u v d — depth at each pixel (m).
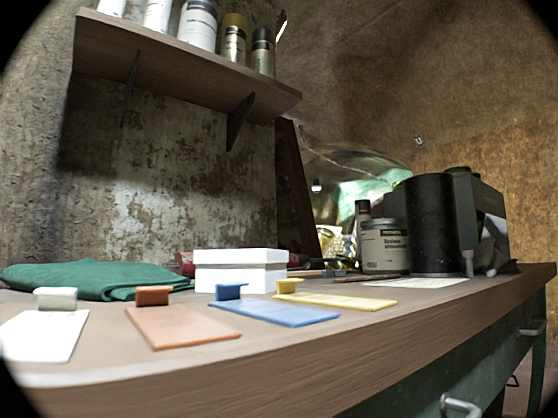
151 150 0.625
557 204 2.110
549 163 2.173
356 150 4.117
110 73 0.555
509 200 2.429
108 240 0.550
